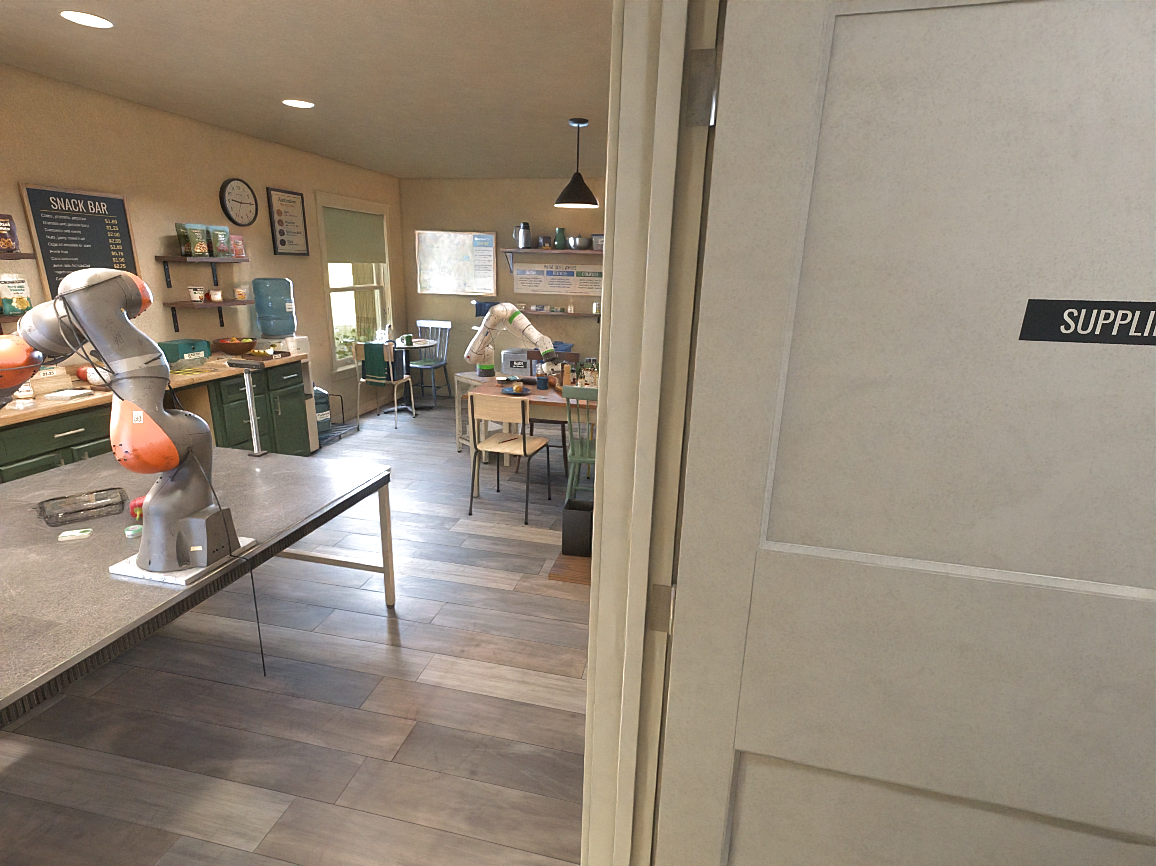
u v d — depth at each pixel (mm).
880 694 891
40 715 2127
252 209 4501
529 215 6311
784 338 789
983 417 769
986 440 776
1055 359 735
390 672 2361
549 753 1995
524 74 2772
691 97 776
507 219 6375
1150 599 774
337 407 5776
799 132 722
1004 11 659
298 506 2191
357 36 2368
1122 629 791
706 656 941
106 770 1908
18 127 3038
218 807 1786
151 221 3751
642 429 900
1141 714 814
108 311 1562
